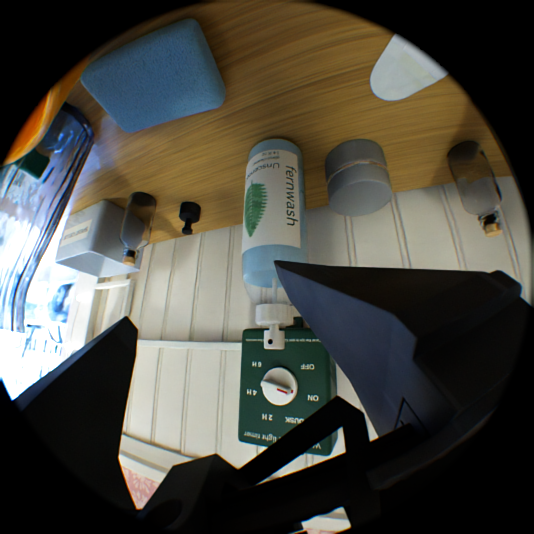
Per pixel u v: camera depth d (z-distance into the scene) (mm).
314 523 229
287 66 166
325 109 200
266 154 225
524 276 228
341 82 175
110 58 136
